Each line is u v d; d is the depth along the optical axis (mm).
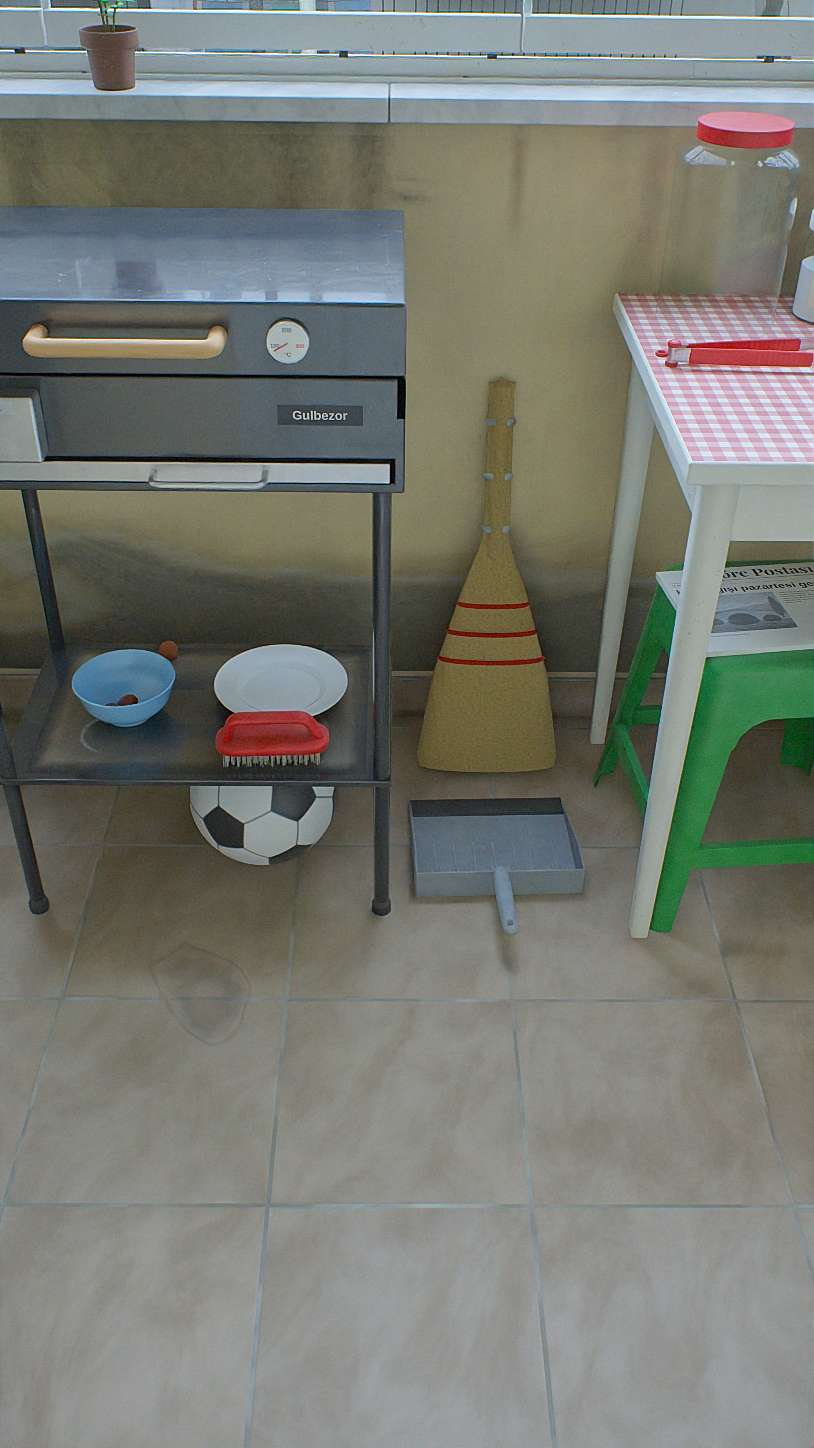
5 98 1536
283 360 1250
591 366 1778
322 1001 1638
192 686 1778
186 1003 1632
